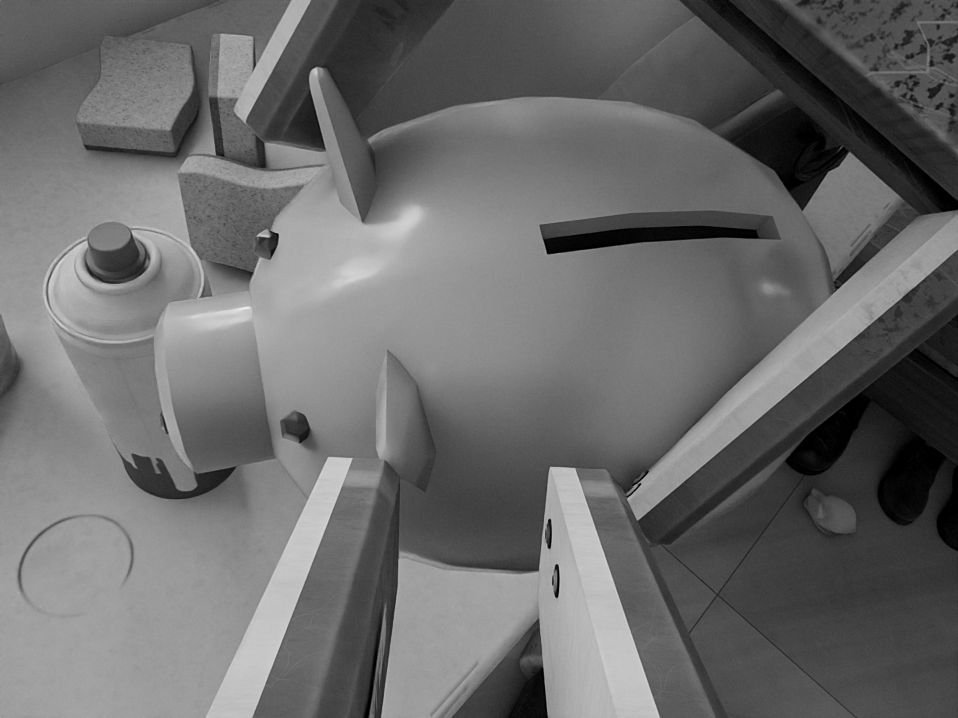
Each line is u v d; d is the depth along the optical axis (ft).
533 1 1.248
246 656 0.189
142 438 1.231
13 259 1.650
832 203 2.214
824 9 0.267
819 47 0.279
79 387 1.519
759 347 0.433
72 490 1.409
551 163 0.427
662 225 0.435
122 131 1.803
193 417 0.446
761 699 3.870
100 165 1.830
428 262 0.398
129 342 1.020
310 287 0.417
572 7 1.198
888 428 4.936
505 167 0.423
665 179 0.439
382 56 0.435
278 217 0.478
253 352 0.452
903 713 3.955
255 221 1.622
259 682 0.180
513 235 0.401
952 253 0.297
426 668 1.347
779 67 0.380
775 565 4.281
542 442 0.401
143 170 1.844
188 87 1.896
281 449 0.456
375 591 0.232
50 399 1.495
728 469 0.352
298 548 0.241
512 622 1.415
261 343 0.442
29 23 1.929
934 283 0.301
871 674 4.038
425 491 0.405
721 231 0.631
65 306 1.018
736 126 1.058
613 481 0.311
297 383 0.420
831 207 2.204
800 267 0.468
